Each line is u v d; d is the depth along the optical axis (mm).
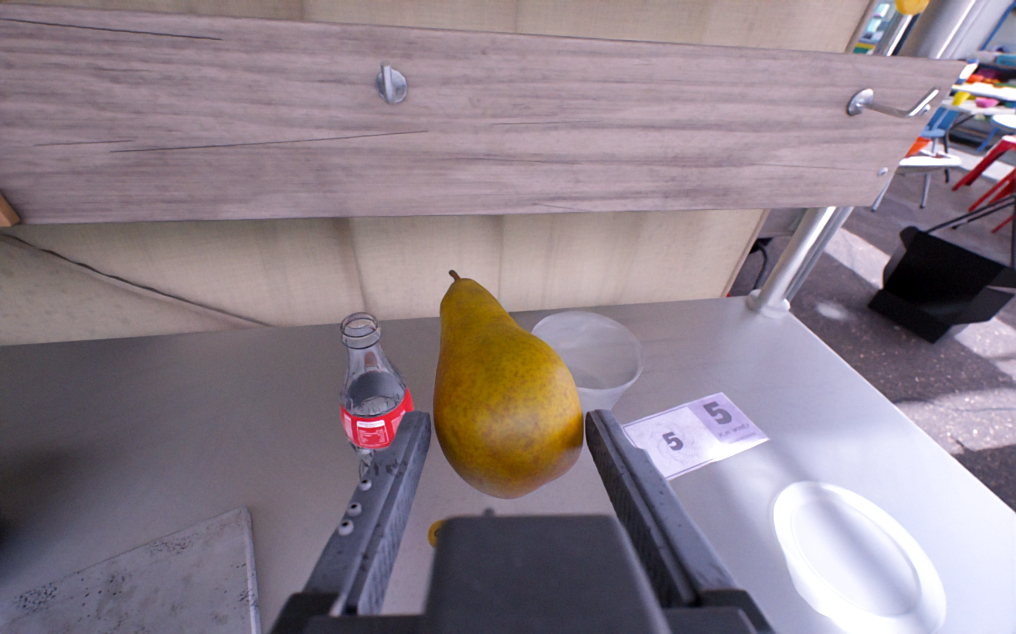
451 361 185
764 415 439
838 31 515
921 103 328
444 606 52
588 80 322
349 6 395
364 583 93
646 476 132
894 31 1371
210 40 265
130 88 273
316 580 93
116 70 266
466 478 170
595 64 316
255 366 445
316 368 448
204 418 391
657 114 349
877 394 474
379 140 322
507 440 157
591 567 58
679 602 92
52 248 424
